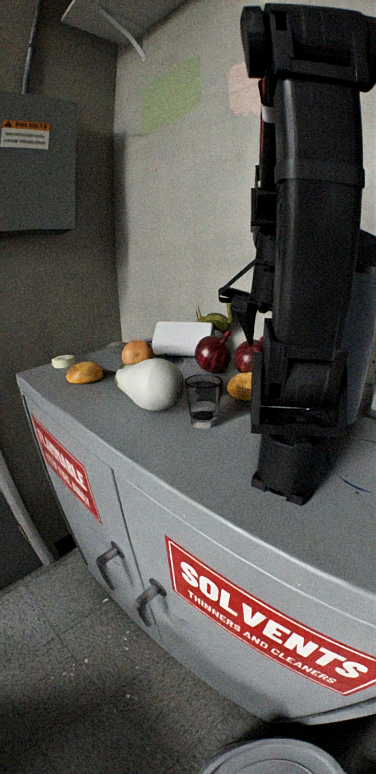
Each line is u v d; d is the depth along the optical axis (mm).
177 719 456
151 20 351
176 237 703
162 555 330
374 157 317
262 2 206
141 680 582
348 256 143
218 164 533
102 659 640
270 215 320
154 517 301
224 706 494
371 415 354
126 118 640
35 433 645
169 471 272
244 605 239
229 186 542
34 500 902
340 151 105
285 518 207
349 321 254
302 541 184
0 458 763
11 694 434
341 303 163
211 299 699
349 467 260
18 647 613
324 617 166
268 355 197
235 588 238
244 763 204
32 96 395
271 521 206
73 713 433
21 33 267
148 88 533
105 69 532
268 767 189
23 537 888
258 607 223
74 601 846
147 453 302
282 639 215
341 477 247
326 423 217
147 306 879
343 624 154
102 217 816
